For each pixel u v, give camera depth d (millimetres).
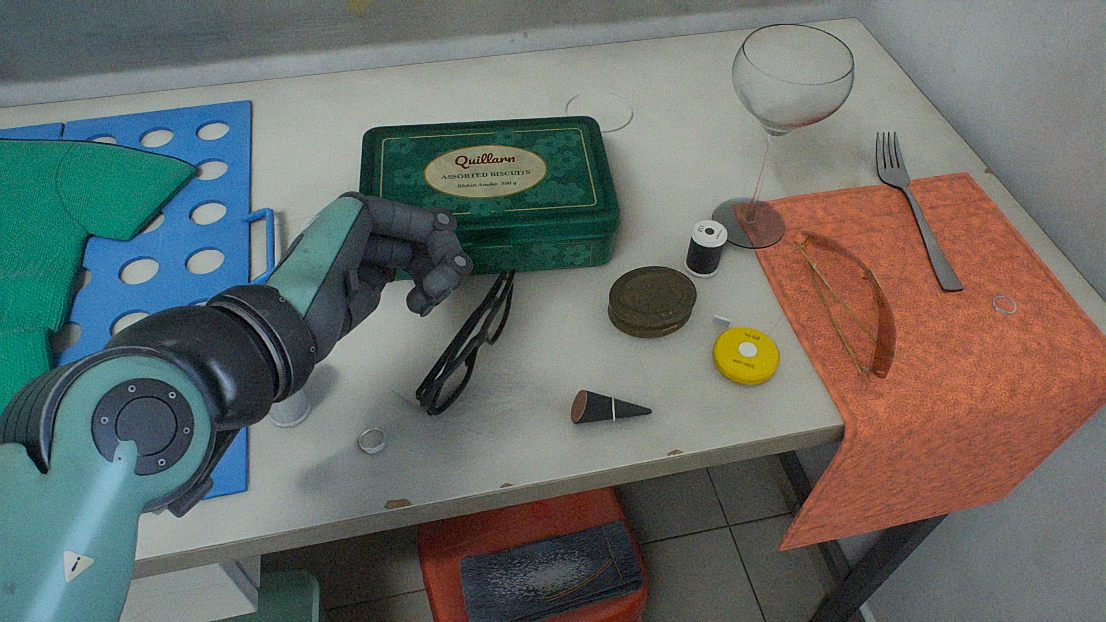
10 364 594
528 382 613
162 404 332
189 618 625
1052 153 731
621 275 688
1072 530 780
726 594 1331
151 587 569
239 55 853
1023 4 737
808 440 600
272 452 569
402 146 699
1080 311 667
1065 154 717
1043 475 807
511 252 662
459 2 861
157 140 793
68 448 306
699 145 806
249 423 382
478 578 981
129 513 316
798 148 806
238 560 610
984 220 736
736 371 608
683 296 643
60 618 291
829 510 700
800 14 972
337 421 587
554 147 702
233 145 784
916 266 696
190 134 793
